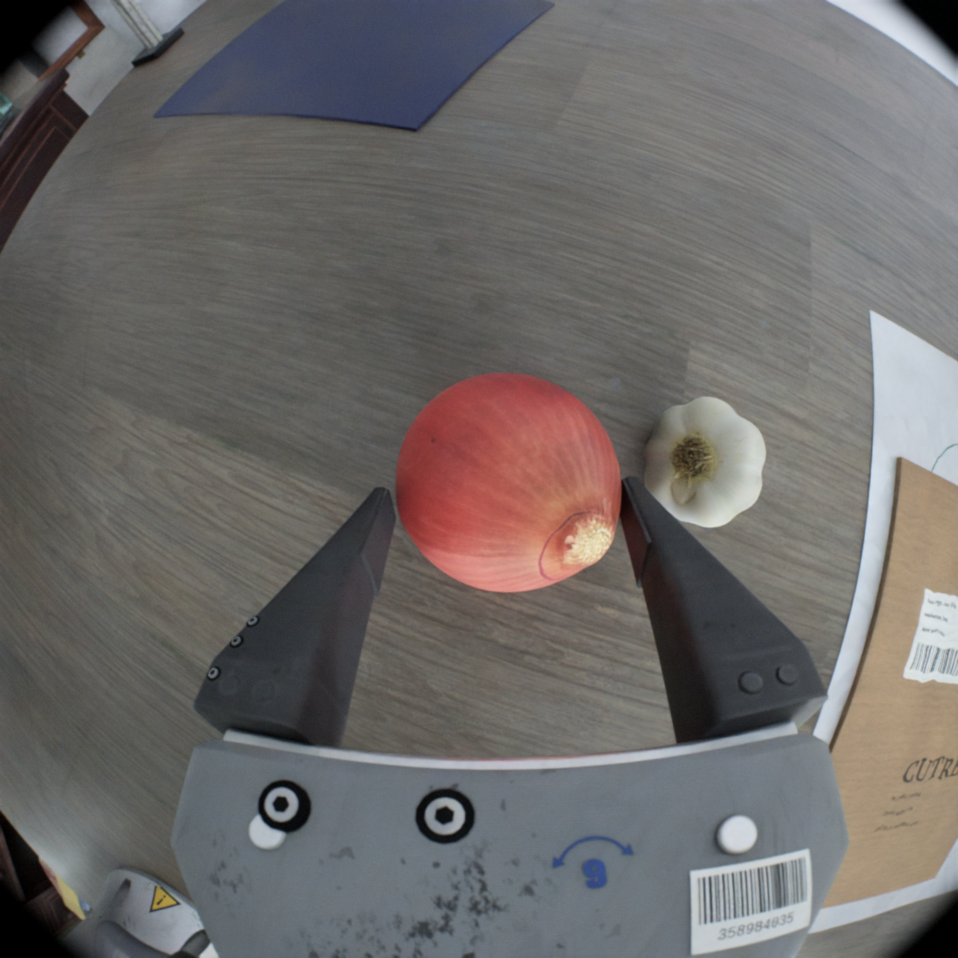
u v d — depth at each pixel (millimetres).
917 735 141
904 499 159
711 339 180
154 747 177
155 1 405
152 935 121
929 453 163
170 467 194
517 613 174
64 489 200
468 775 54
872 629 155
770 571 167
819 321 177
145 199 225
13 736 185
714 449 141
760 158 191
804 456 171
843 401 172
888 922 118
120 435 199
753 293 182
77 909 399
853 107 194
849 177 186
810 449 171
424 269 194
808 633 161
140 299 210
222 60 243
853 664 156
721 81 202
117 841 170
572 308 187
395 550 180
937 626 148
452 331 189
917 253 177
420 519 118
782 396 175
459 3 226
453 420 115
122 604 188
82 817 173
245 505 188
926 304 173
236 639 80
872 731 146
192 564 187
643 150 196
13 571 199
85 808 174
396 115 208
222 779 51
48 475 203
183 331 203
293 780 52
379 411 188
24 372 219
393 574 179
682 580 88
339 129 214
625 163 195
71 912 443
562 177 196
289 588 95
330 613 89
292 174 211
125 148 242
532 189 196
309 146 214
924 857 122
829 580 163
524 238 193
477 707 170
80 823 173
